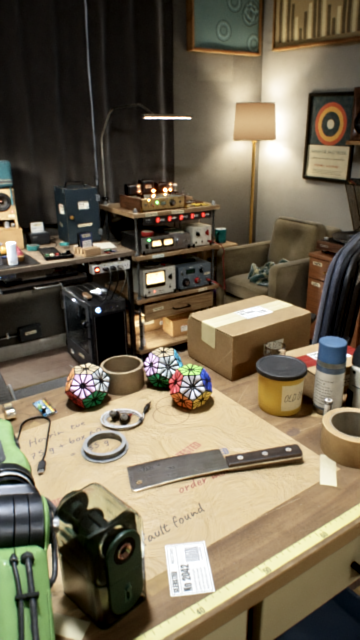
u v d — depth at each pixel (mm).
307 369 985
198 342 1128
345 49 3049
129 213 2784
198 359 1143
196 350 1142
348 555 719
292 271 3014
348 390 944
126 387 1003
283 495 734
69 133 2985
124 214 2836
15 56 2646
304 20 3176
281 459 792
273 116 3451
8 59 2632
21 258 2482
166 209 2908
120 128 3133
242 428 896
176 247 2995
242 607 581
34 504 507
